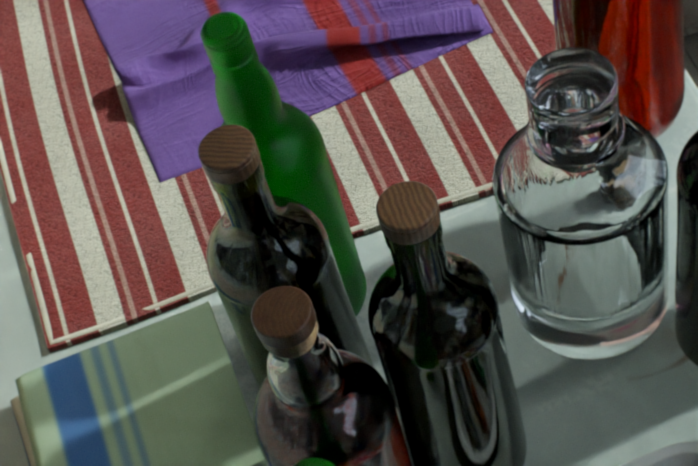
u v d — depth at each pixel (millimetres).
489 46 1216
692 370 1019
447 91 1195
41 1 1341
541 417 1018
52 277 1154
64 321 1128
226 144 832
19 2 1345
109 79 1268
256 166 836
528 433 1013
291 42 1227
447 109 1184
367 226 1130
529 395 1029
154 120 1230
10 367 1119
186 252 1146
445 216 1131
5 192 1223
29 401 1058
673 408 1005
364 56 1231
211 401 1029
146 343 1070
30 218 1193
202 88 1237
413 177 1150
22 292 1159
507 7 1238
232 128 839
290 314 790
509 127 1163
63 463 1023
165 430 1023
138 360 1062
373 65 1224
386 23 1226
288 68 1234
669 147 1133
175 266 1140
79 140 1234
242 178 832
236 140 833
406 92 1202
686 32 2243
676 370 1021
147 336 1074
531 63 1197
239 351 1092
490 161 1147
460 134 1167
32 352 1124
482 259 1102
